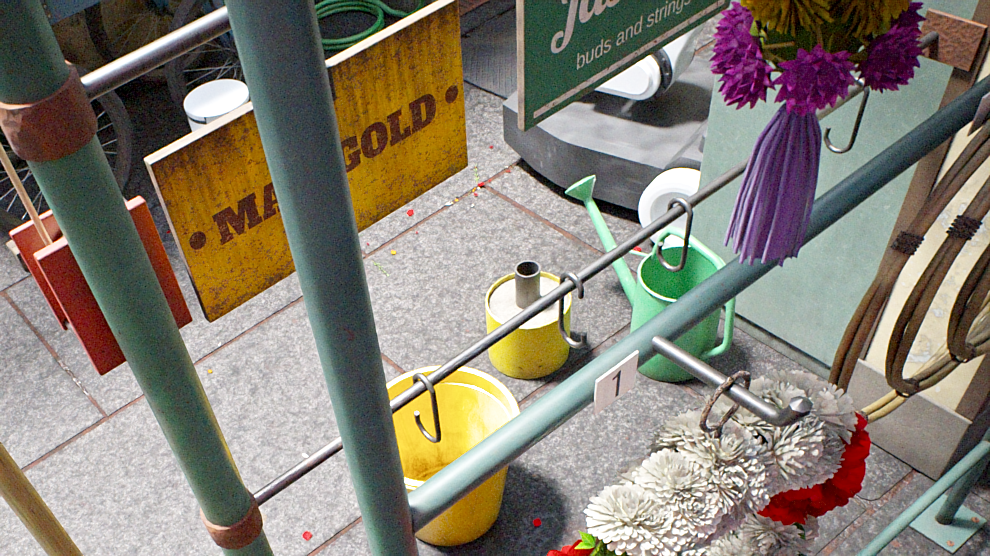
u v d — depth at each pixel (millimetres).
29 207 648
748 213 394
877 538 1355
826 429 561
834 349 1767
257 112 280
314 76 270
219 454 811
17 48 511
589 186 1890
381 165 754
